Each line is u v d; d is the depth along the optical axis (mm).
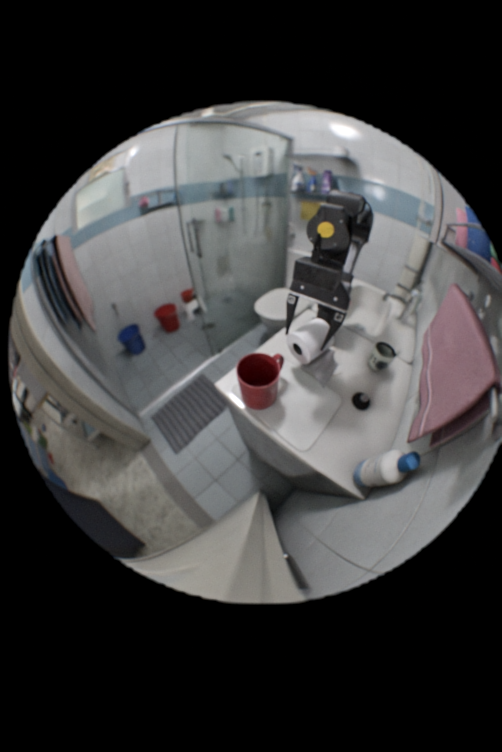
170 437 1046
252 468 948
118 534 359
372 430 319
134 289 1416
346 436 316
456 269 260
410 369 427
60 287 488
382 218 801
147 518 625
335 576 68
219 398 1272
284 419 345
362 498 225
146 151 501
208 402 1251
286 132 601
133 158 477
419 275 852
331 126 356
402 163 334
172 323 1716
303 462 303
